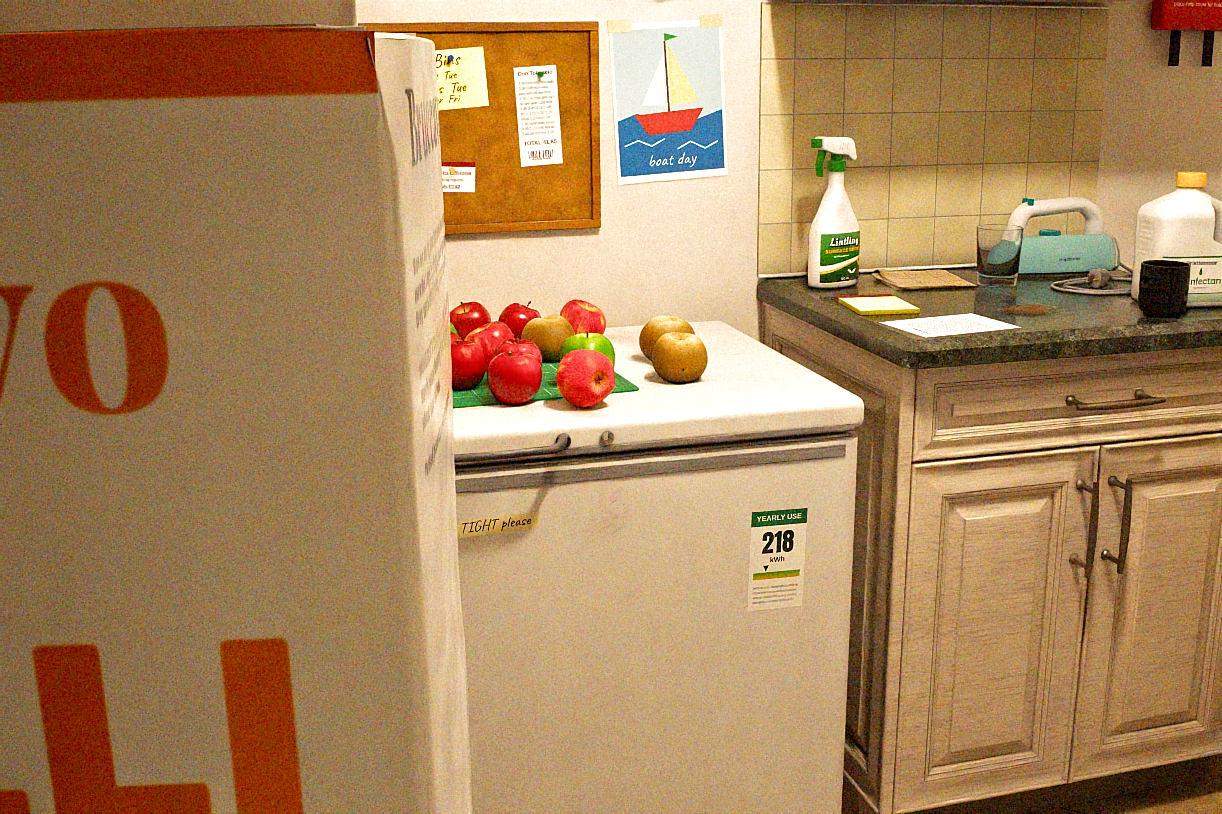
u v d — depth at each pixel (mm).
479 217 2292
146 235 99
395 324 102
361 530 106
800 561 1878
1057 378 2022
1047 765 2208
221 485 104
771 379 1947
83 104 96
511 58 2239
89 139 97
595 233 2364
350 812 112
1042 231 2471
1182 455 2125
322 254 100
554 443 1730
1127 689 2214
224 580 106
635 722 1872
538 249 2343
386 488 106
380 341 102
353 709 110
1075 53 2520
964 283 2363
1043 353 1963
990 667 2123
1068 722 2198
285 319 101
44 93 96
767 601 1880
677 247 2412
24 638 106
